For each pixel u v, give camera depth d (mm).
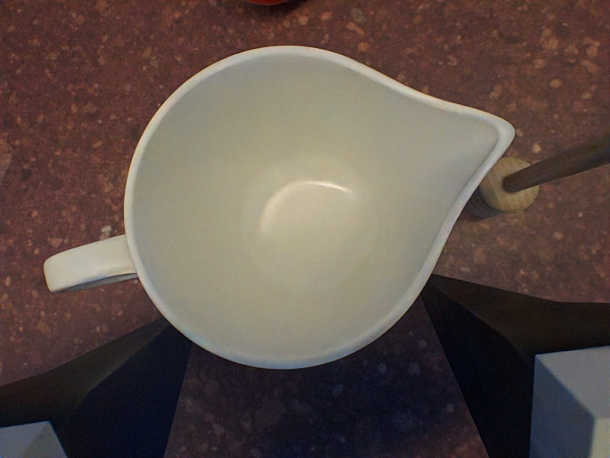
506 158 132
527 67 158
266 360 87
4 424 59
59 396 63
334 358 85
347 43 167
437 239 84
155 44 178
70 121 180
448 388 154
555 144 155
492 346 66
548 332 60
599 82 154
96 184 177
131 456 73
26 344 176
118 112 178
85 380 68
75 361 80
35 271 178
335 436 158
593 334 58
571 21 157
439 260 157
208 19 175
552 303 72
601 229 151
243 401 163
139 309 171
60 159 180
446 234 83
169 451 166
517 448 62
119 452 69
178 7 177
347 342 87
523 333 61
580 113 154
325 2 169
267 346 97
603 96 154
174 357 97
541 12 158
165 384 91
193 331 90
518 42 159
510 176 124
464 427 152
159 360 89
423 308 157
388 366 157
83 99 180
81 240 176
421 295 112
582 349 52
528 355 56
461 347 83
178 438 166
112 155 177
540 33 158
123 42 179
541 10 158
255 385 163
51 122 181
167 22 177
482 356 71
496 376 66
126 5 180
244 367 164
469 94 160
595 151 82
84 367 75
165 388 90
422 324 157
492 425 72
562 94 155
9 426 58
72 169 179
